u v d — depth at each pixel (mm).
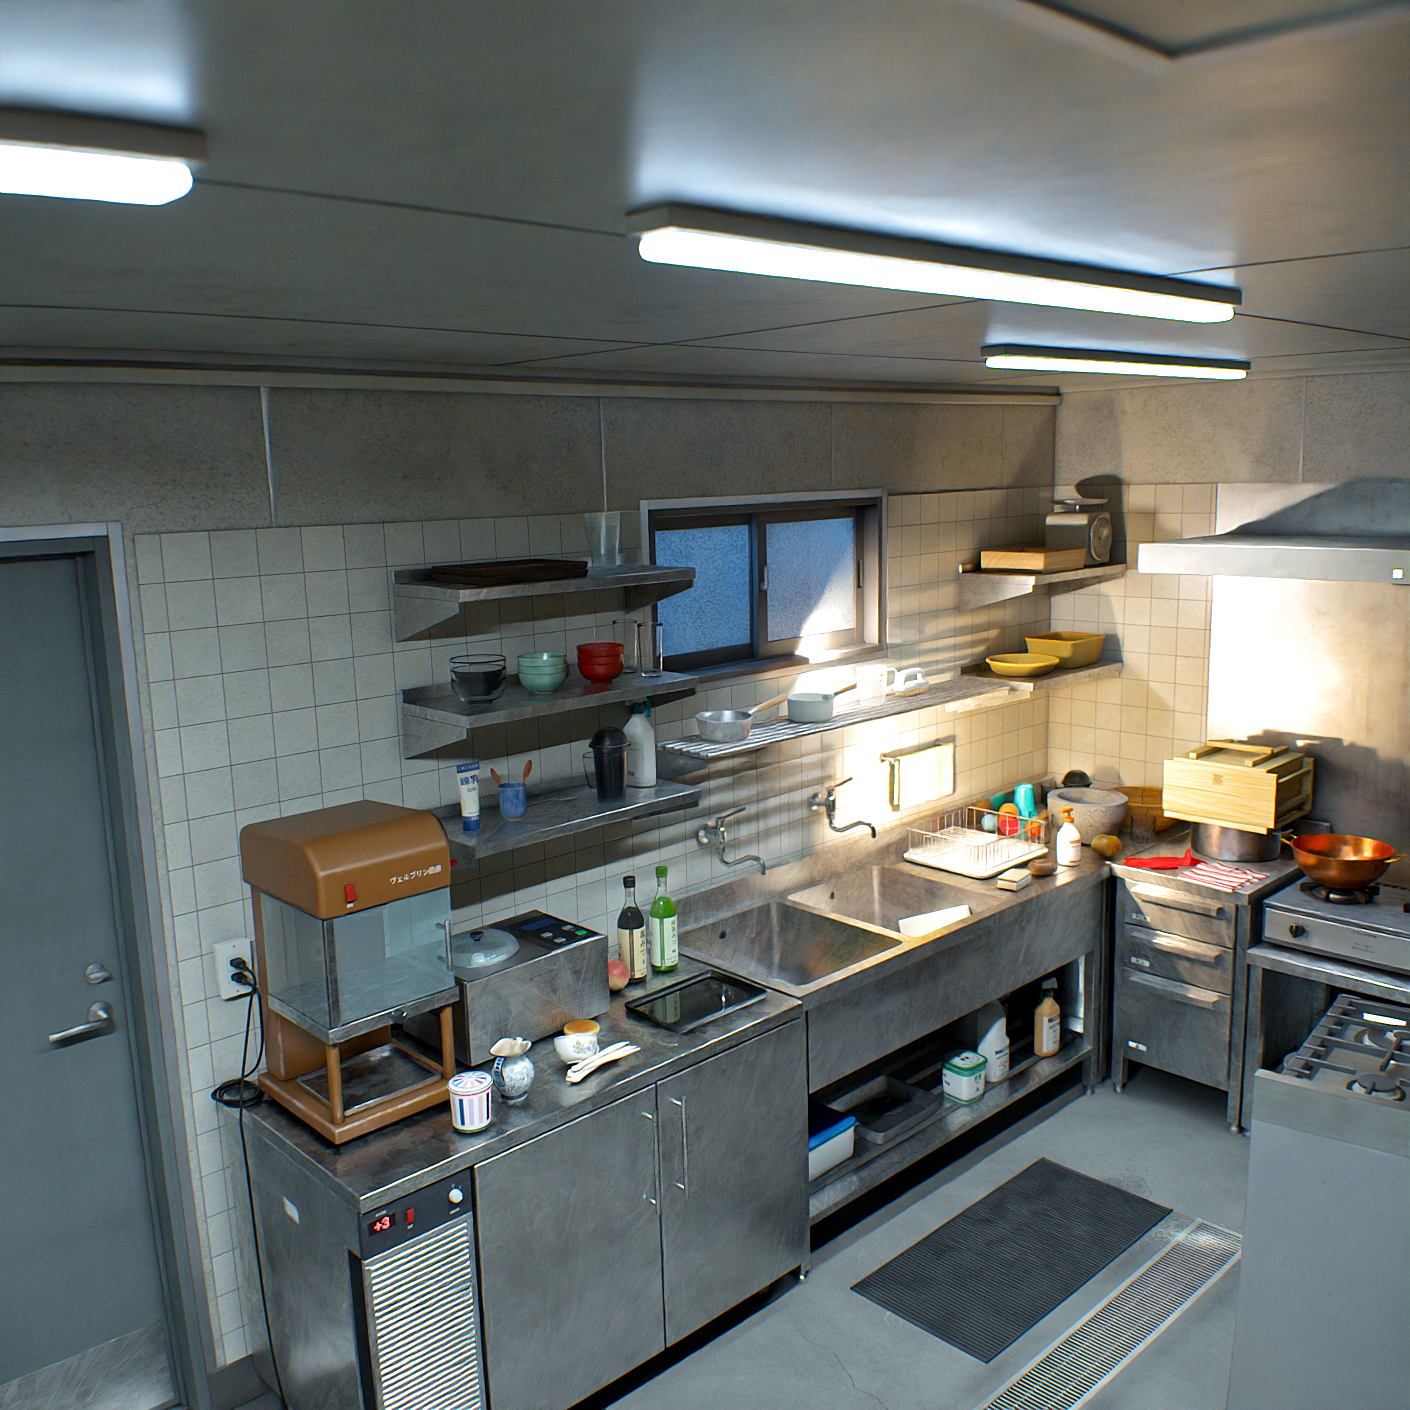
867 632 4260
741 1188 3093
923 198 1287
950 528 4435
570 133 1002
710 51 812
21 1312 2666
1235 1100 4030
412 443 2993
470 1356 2600
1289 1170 2340
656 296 1948
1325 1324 2334
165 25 723
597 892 3518
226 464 2704
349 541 2905
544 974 2969
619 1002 3200
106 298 1820
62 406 2474
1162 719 4660
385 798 3037
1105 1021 4343
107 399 2530
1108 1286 3317
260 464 2754
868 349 2953
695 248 1307
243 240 1413
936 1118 3885
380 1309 2435
